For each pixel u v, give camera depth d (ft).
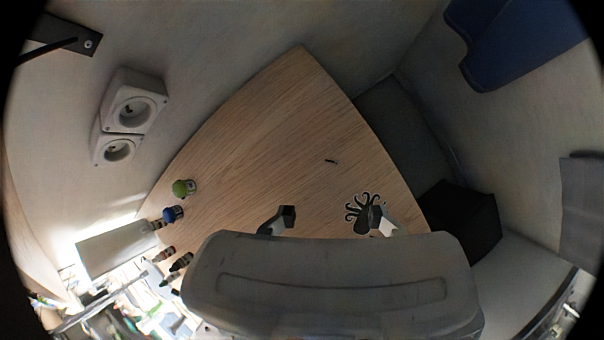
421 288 0.235
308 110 0.850
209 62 0.615
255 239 0.382
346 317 0.186
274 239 0.382
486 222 1.567
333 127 0.839
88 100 0.266
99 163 0.393
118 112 0.342
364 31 1.091
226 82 0.818
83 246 0.456
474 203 1.760
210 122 0.939
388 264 0.293
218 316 0.190
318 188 0.873
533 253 0.929
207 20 0.421
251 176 0.922
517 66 0.543
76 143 0.302
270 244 0.368
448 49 1.415
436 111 2.501
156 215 1.097
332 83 0.821
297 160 0.878
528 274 0.811
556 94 0.398
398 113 3.059
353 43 1.203
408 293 0.234
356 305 0.236
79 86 0.203
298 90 0.849
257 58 0.800
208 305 0.206
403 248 0.319
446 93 1.986
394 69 2.784
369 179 0.832
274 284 0.286
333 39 1.014
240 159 0.925
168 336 1.474
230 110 0.913
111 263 0.618
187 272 0.271
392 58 2.145
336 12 0.750
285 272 0.303
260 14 0.538
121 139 0.430
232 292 0.265
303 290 0.274
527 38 0.330
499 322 0.708
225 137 0.930
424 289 0.232
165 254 0.972
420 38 1.704
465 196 2.034
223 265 0.314
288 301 0.254
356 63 1.652
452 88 1.801
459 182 2.890
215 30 0.485
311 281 0.283
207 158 0.960
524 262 0.988
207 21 0.425
